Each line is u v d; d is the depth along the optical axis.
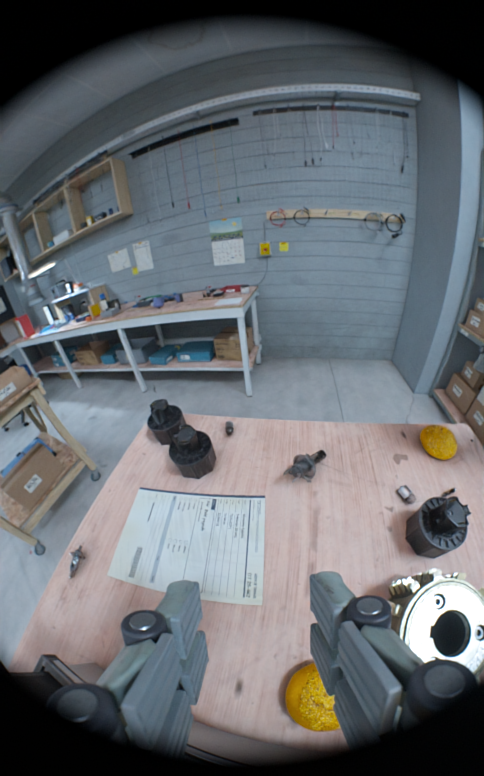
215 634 0.153
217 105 0.892
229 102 0.870
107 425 1.683
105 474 1.266
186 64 0.645
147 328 2.413
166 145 1.184
